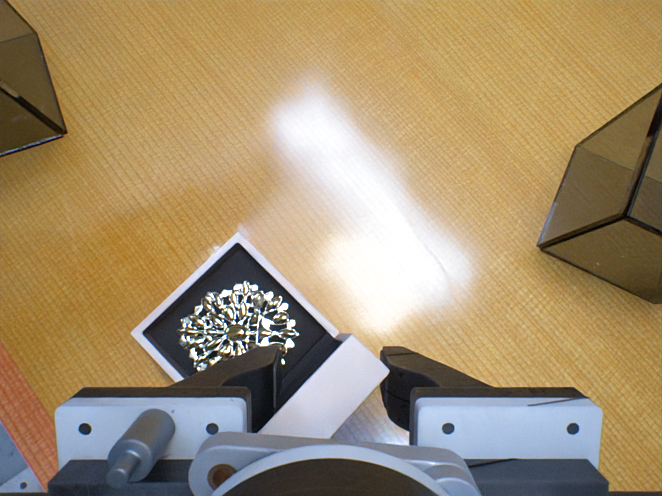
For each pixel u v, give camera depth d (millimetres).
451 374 143
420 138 277
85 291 248
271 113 276
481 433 100
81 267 251
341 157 272
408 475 73
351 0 295
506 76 288
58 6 284
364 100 280
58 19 282
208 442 83
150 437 89
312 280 255
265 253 257
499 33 295
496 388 108
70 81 274
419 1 297
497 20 297
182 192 263
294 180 267
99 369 240
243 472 75
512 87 287
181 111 273
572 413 100
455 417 99
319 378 149
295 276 255
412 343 251
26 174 260
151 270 252
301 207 264
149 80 276
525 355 252
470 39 293
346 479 67
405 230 264
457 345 251
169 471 96
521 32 296
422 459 82
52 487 92
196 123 272
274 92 279
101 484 92
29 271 249
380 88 283
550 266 264
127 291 249
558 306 259
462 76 287
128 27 283
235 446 81
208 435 99
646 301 262
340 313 252
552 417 100
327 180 268
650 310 261
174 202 261
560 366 252
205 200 262
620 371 253
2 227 253
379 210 266
